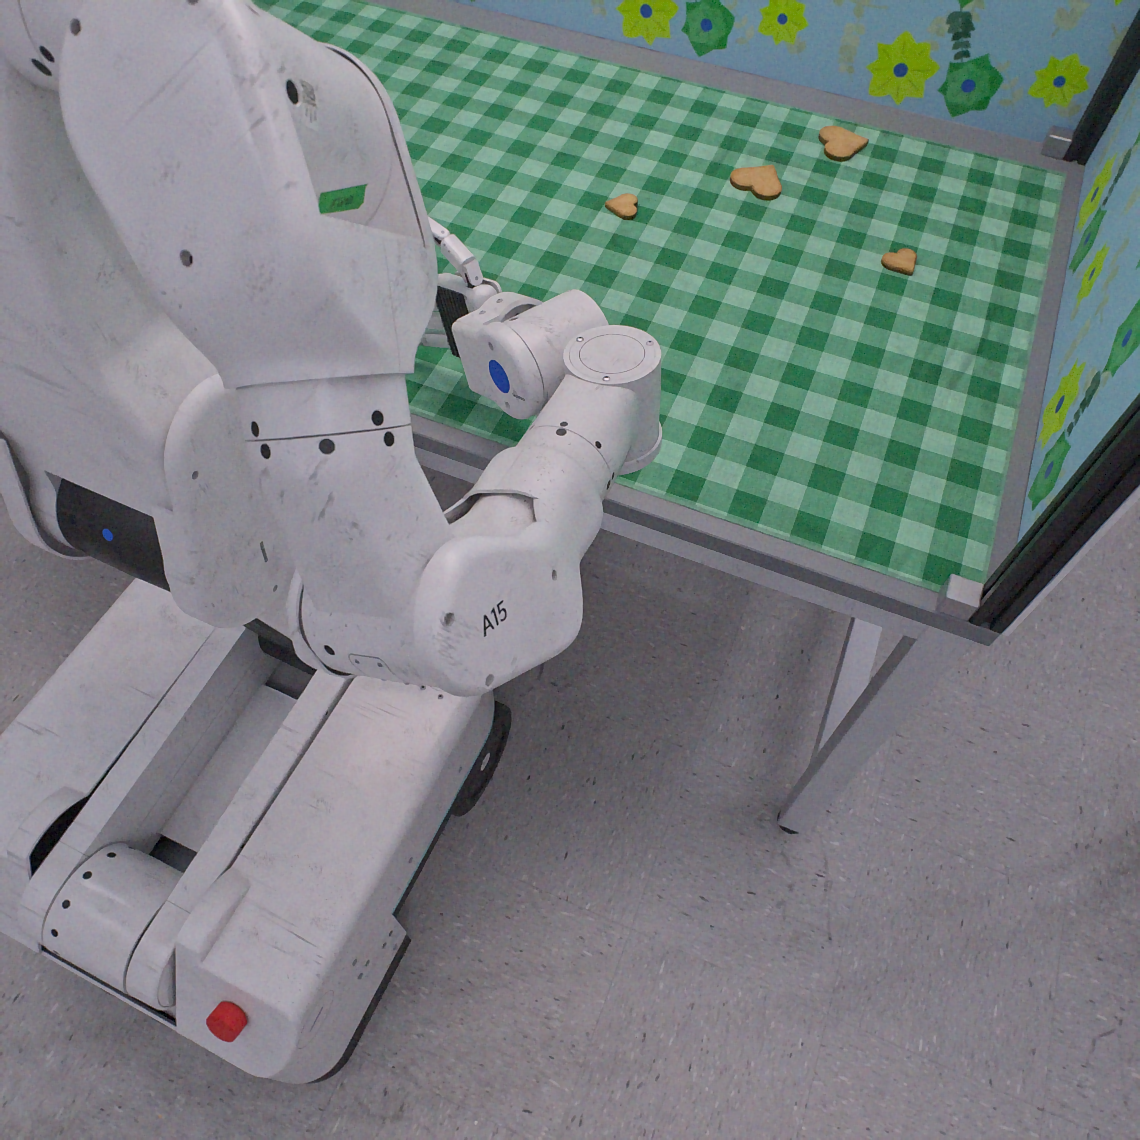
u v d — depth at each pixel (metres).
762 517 0.855
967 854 1.403
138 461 0.670
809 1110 1.214
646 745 1.487
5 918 1.063
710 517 0.855
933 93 1.200
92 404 0.638
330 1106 1.204
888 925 1.343
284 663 1.313
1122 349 0.747
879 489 0.877
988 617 0.783
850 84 1.232
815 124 1.207
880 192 1.130
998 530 0.854
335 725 1.093
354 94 0.440
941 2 1.113
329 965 0.961
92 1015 1.256
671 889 1.364
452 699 1.115
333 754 1.073
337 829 1.026
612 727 1.503
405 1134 1.189
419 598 0.462
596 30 1.310
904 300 1.024
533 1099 1.213
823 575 0.826
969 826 1.426
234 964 0.947
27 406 0.682
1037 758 1.490
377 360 0.429
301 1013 0.935
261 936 0.963
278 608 0.975
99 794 1.040
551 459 0.598
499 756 1.434
